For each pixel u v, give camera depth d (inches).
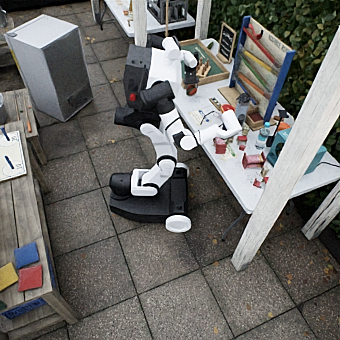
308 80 88.03
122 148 118.43
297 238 95.52
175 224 92.66
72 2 200.61
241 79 90.84
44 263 58.40
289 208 98.16
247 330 78.74
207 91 95.01
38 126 125.29
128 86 61.98
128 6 132.28
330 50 36.76
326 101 39.56
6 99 110.17
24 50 106.01
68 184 106.96
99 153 116.54
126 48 165.40
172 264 89.39
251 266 89.49
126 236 94.78
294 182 54.38
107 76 148.58
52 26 110.25
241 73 89.32
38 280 55.55
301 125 45.14
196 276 87.29
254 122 82.92
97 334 77.41
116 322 79.26
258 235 69.19
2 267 57.22
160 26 121.32
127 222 97.90
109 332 77.75
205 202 103.39
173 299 83.17
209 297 83.69
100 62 156.24
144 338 77.05
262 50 75.71
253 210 67.98
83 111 131.80
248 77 87.25
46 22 112.09
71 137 121.67
